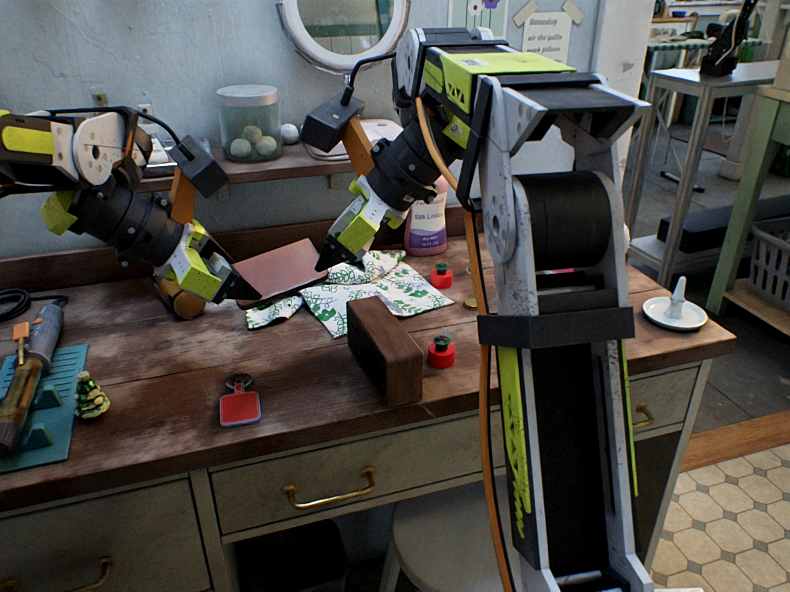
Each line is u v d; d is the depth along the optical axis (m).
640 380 0.879
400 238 1.141
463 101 0.405
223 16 0.901
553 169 1.194
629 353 0.834
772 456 1.866
